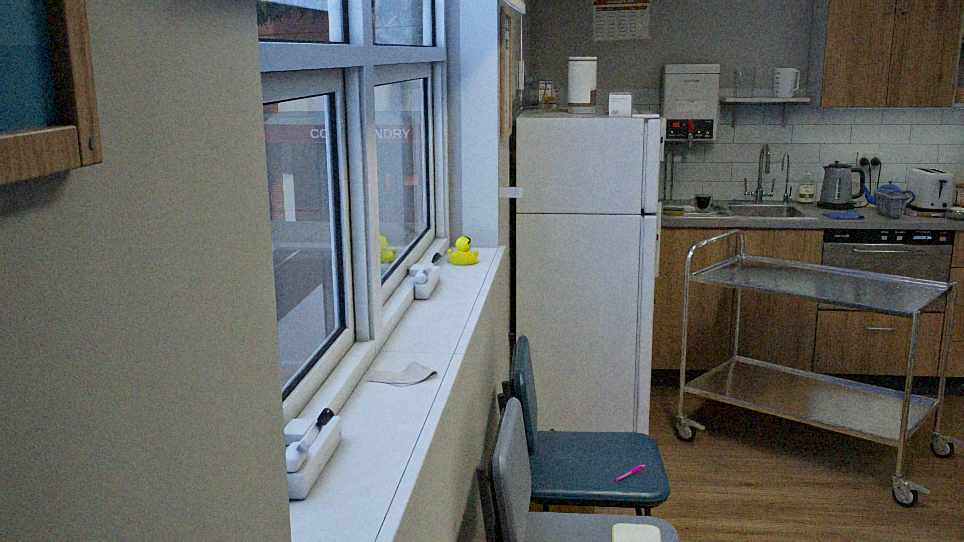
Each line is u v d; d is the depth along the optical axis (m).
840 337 4.383
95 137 0.460
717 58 4.681
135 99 0.533
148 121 0.550
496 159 2.945
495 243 3.014
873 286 3.645
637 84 4.755
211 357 0.652
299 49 1.368
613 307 3.535
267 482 0.777
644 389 3.604
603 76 4.763
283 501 0.821
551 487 2.596
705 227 4.322
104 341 0.503
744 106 4.725
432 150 2.891
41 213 0.442
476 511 2.491
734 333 4.293
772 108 4.713
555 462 2.754
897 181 4.736
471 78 2.890
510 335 2.920
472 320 2.192
